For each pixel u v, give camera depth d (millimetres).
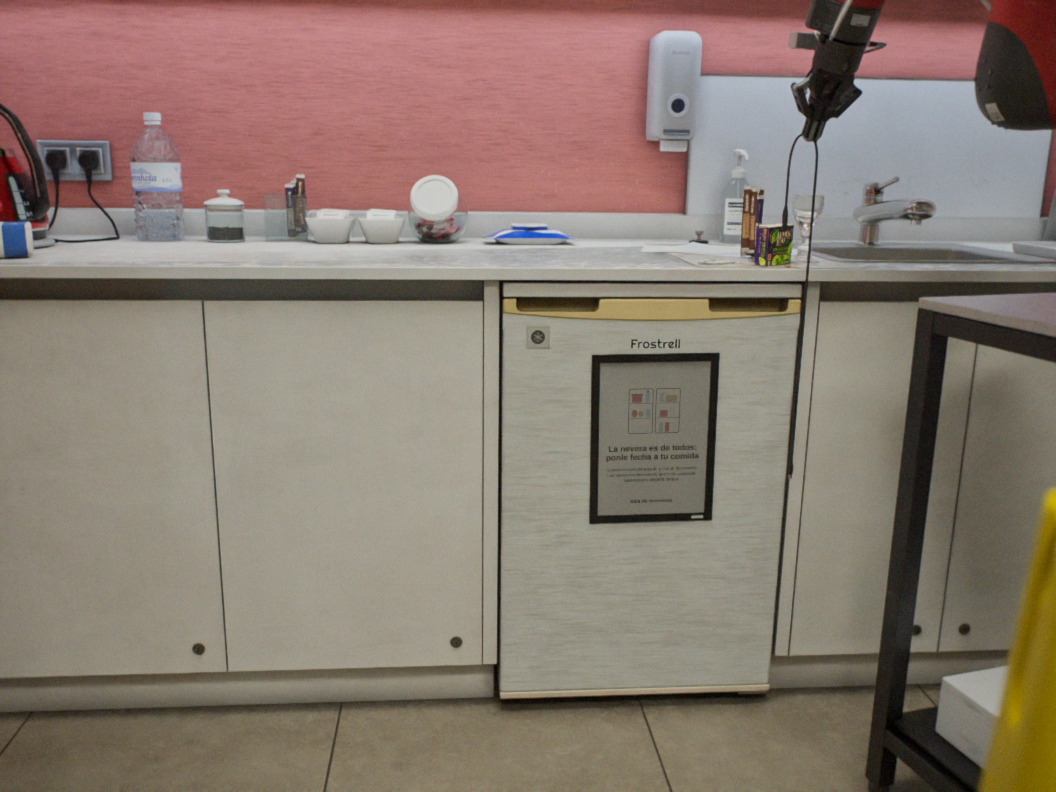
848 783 1683
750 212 1804
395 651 1847
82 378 1674
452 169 2222
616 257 1871
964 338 1384
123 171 2167
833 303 1749
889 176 2291
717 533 1828
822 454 1818
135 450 1712
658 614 1859
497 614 1959
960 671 2008
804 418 1798
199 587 1784
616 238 2273
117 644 1799
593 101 2211
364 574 1804
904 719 1615
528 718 1866
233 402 1705
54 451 1701
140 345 1668
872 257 2179
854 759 1751
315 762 1721
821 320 1755
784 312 1731
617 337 1720
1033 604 461
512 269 1667
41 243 1886
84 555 1752
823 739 1811
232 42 2119
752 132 2240
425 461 1760
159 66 2120
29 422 1685
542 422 1747
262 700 1898
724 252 1981
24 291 1680
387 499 1772
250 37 2120
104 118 2136
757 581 1859
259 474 1741
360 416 1730
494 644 1860
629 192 2267
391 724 1840
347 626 1827
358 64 2151
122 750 1748
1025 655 467
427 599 1826
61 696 1862
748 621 1878
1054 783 397
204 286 1703
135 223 2179
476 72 2175
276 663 1833
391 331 1697
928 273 1728
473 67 2172
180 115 2147
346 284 1721
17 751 1741
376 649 1843
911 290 1807
